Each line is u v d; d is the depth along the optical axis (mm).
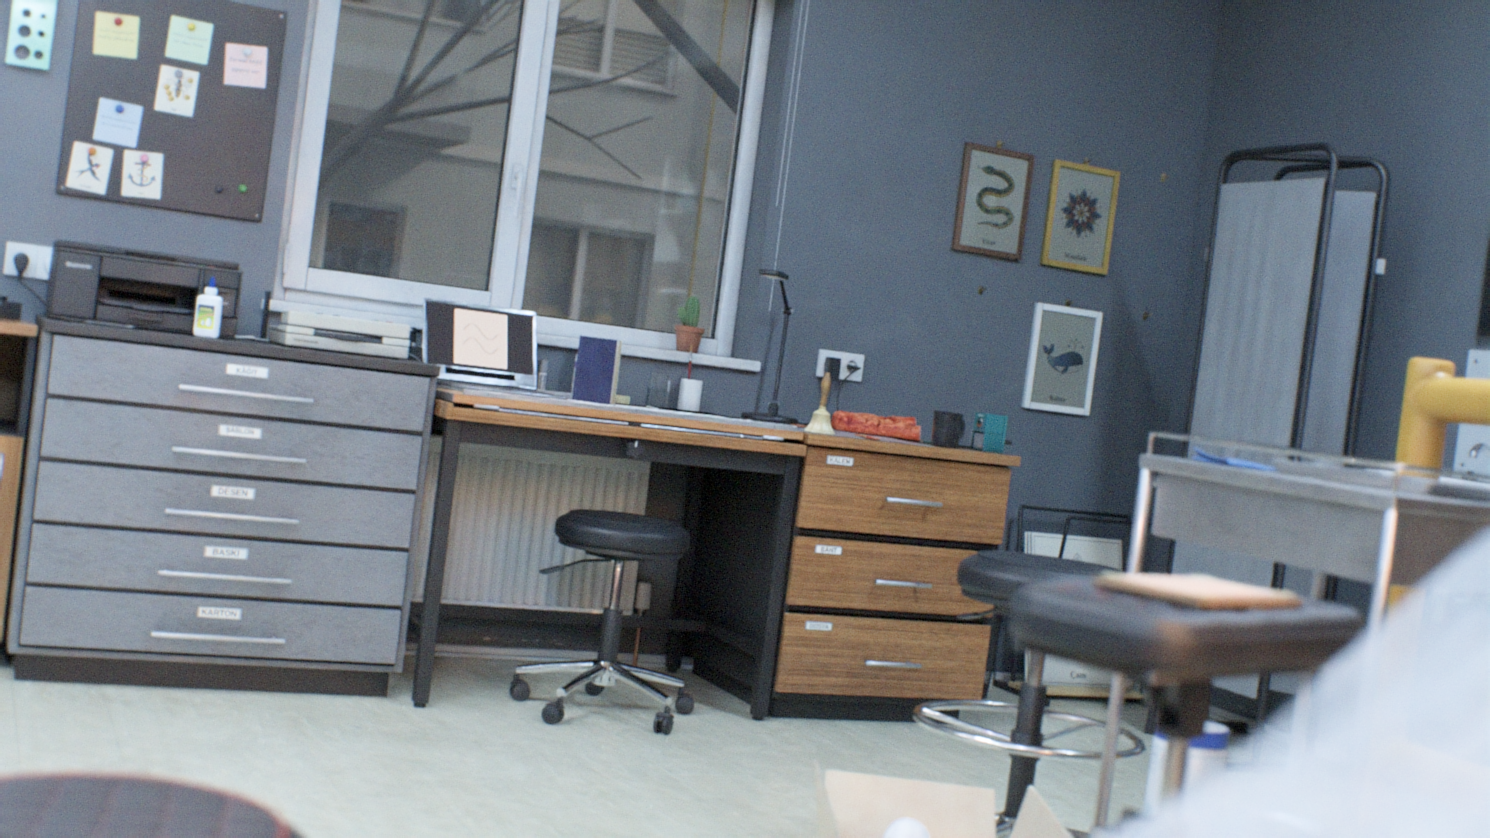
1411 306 4964
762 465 4560
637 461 5052
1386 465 2301
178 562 4039
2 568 4043
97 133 4485
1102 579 1732
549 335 5000
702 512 5178
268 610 4130
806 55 5280
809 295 5343
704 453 4492
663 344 5309
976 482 4808
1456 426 4767
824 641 4657
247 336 4402
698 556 5171
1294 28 5533
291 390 4114
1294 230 4767
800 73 5277
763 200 5306
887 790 2836
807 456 4597
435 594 4233
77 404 3925
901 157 5434
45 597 3927
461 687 4556
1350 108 5268
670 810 3580
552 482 4961
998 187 5565
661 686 4926
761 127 5377
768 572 4615
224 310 4182
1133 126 5770
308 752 3671
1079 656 1634
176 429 4016
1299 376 4722
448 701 4363
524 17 5062
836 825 2364
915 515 4739
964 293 5559
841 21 5319
